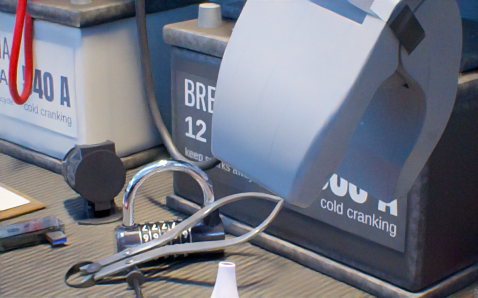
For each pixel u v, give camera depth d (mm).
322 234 841
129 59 1039
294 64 519
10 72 1002
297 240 864
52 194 1005
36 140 1072
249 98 533
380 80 508
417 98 545
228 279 493
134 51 1041
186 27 913
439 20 520
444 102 553
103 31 1007
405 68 518
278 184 523
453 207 792
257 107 529
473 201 808
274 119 522
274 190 526
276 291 818
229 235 917
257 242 894
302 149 510
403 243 781
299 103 513
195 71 909
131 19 1030
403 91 551
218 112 548
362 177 586
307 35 519
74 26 989
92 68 1007
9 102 1087
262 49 533
